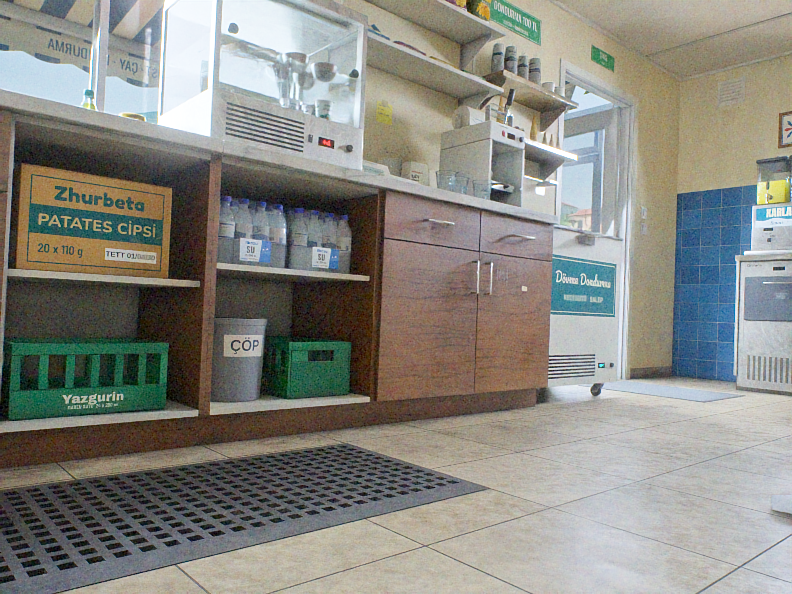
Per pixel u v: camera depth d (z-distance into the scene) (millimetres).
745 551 1190
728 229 4796
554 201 3973
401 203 2324
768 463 1965
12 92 1472
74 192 1646
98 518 1196
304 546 1125
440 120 3285
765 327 4025
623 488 1602
